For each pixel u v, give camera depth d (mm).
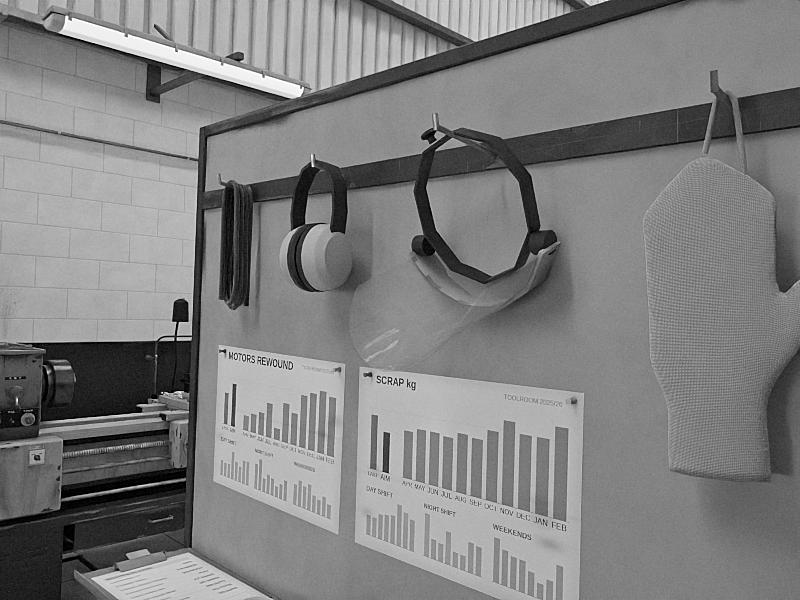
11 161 4174
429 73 1046
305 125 1266
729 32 734
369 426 1119
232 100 5261
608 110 832
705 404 675
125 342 4178
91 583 1278
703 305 684
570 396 858
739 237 668
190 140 5019
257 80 4107
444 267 1012
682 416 694
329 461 1190
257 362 1355
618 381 814
